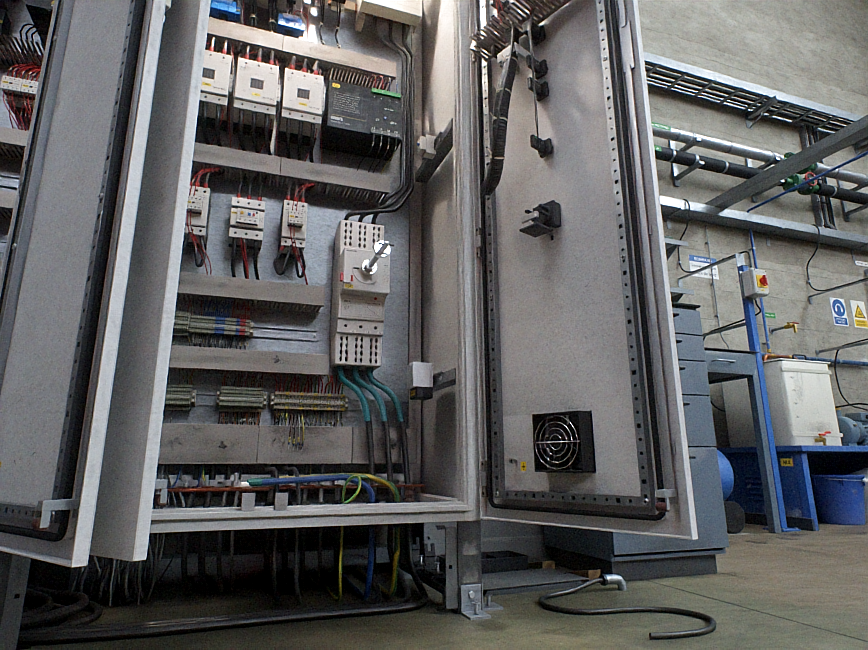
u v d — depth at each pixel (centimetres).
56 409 84.3
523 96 143.0
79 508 70.4
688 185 389.4
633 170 114.4
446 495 157.5
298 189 165.2
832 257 424.4
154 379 78.8
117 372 84.4
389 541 148.8
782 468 298.2
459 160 154.8
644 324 105.6
